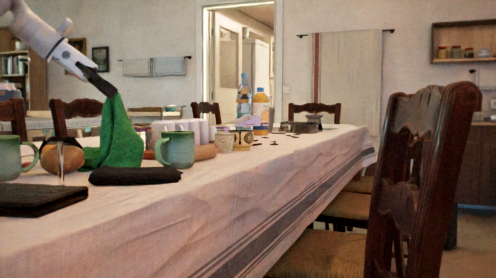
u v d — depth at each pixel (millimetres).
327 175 1854
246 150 1537
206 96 4990
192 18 4929
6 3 1004
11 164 896
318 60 4326
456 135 558
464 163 3544
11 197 633
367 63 4144
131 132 1096
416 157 1946
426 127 723
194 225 711
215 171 1000
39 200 613
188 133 1077
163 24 5082
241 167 976
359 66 4175
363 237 1517
